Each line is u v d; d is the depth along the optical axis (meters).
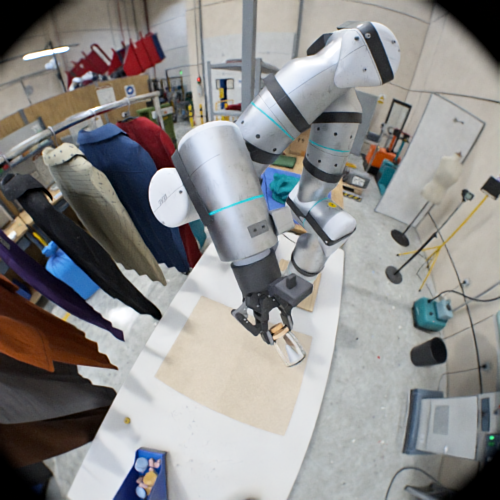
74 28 2.689
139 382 0.505
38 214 0.237
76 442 0.272
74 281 1.371
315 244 0.480
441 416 0.648
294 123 0.233
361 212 2.637
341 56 0.146
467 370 0.817
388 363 1.253
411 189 2.082
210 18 2.767
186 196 0.245
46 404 0.221
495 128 0.718
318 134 0.315
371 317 1.553
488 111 0.741
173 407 0.467
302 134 1.563
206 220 0.227
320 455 0.844
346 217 0.404
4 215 1.034
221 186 0.208
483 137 0.930
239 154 0.208
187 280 0.784
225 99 4.291
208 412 0.467
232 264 0.282
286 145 0.277
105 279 0.389
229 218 0.219
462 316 1.148
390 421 0.925
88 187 0.362
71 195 0.436
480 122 0.878
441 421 0.623
